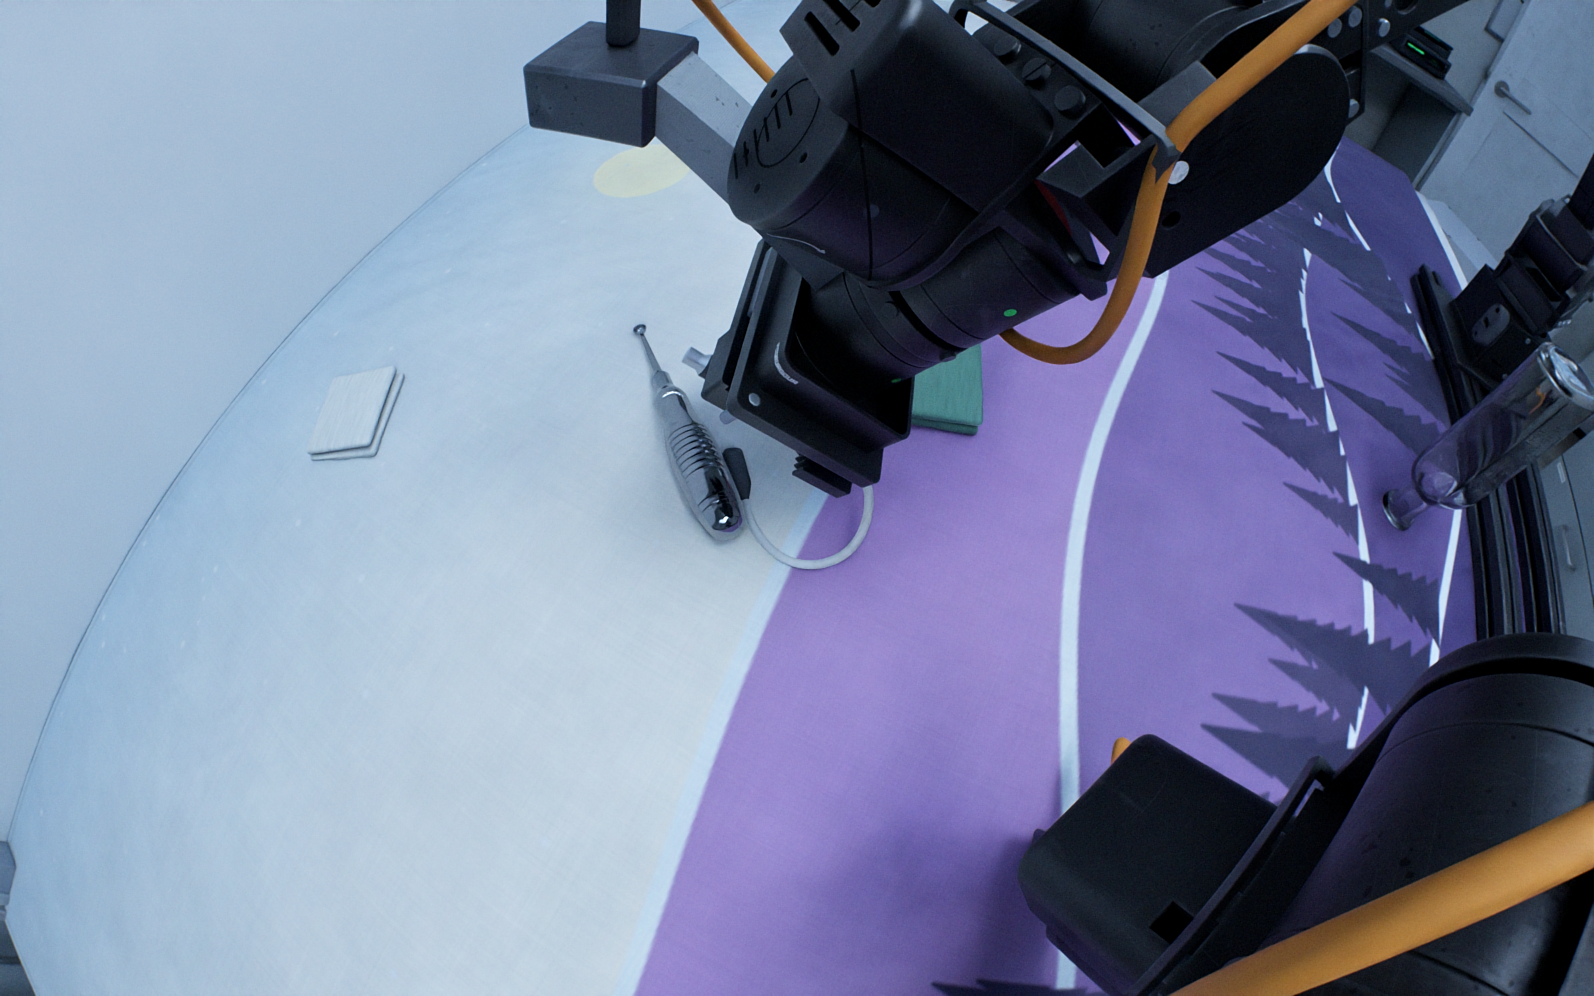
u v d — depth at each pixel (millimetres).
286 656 282
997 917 224
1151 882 103
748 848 244
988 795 253
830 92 106
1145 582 302
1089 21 128
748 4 753
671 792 257
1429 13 84
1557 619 232
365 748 260
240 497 339
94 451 266
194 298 318
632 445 351
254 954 189
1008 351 382
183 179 266
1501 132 944
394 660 285
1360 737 245
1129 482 332
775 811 253
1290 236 470
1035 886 119
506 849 240
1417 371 385
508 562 315
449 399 373
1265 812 101
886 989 210
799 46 120
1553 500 844
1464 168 1139
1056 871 117
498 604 302
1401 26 91
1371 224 505
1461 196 1222
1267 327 401
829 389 204
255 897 207
